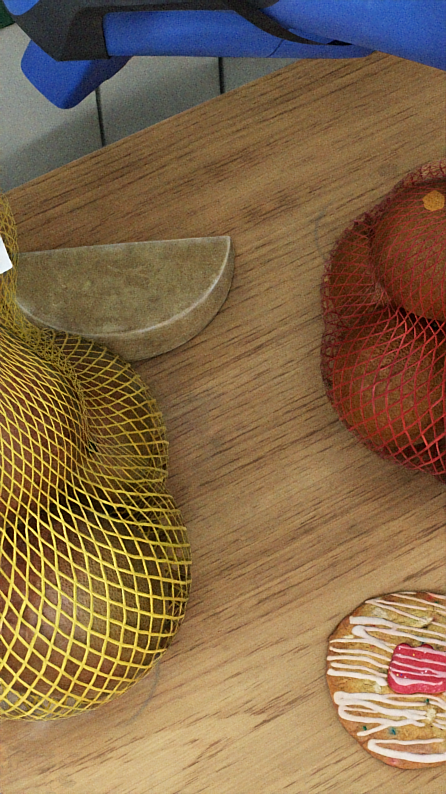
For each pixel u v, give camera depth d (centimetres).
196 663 88.0
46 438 77.6
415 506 93.3
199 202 107.8
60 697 82.3
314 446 96.0
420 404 90.3
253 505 93.8
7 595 80.0
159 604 82.7
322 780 83.7
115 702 86.9
